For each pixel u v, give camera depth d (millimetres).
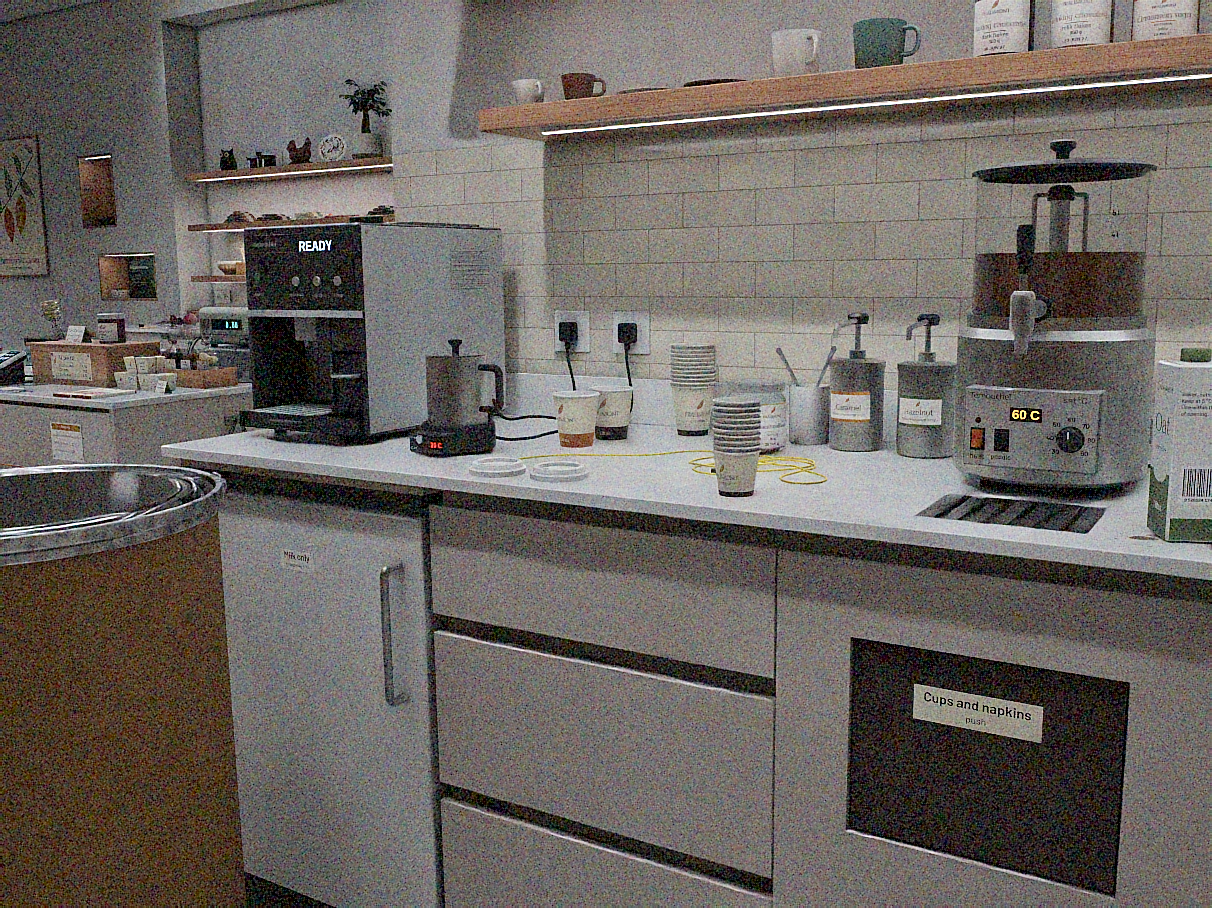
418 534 1742
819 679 1418
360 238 1937
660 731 1557
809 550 1413
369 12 6371
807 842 1460
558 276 2284
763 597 1443
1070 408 1412
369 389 1978
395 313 2021
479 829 1765
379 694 1839
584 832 1714
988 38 1641
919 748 1367
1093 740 1257
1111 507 1407
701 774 1531
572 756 1645
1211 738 1186
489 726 1722
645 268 2176
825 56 1935
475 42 2314
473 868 1784
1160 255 1703
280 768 1999
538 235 2295
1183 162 1669
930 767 1363
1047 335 1432
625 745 1592
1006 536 1264
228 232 7273
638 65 2126
